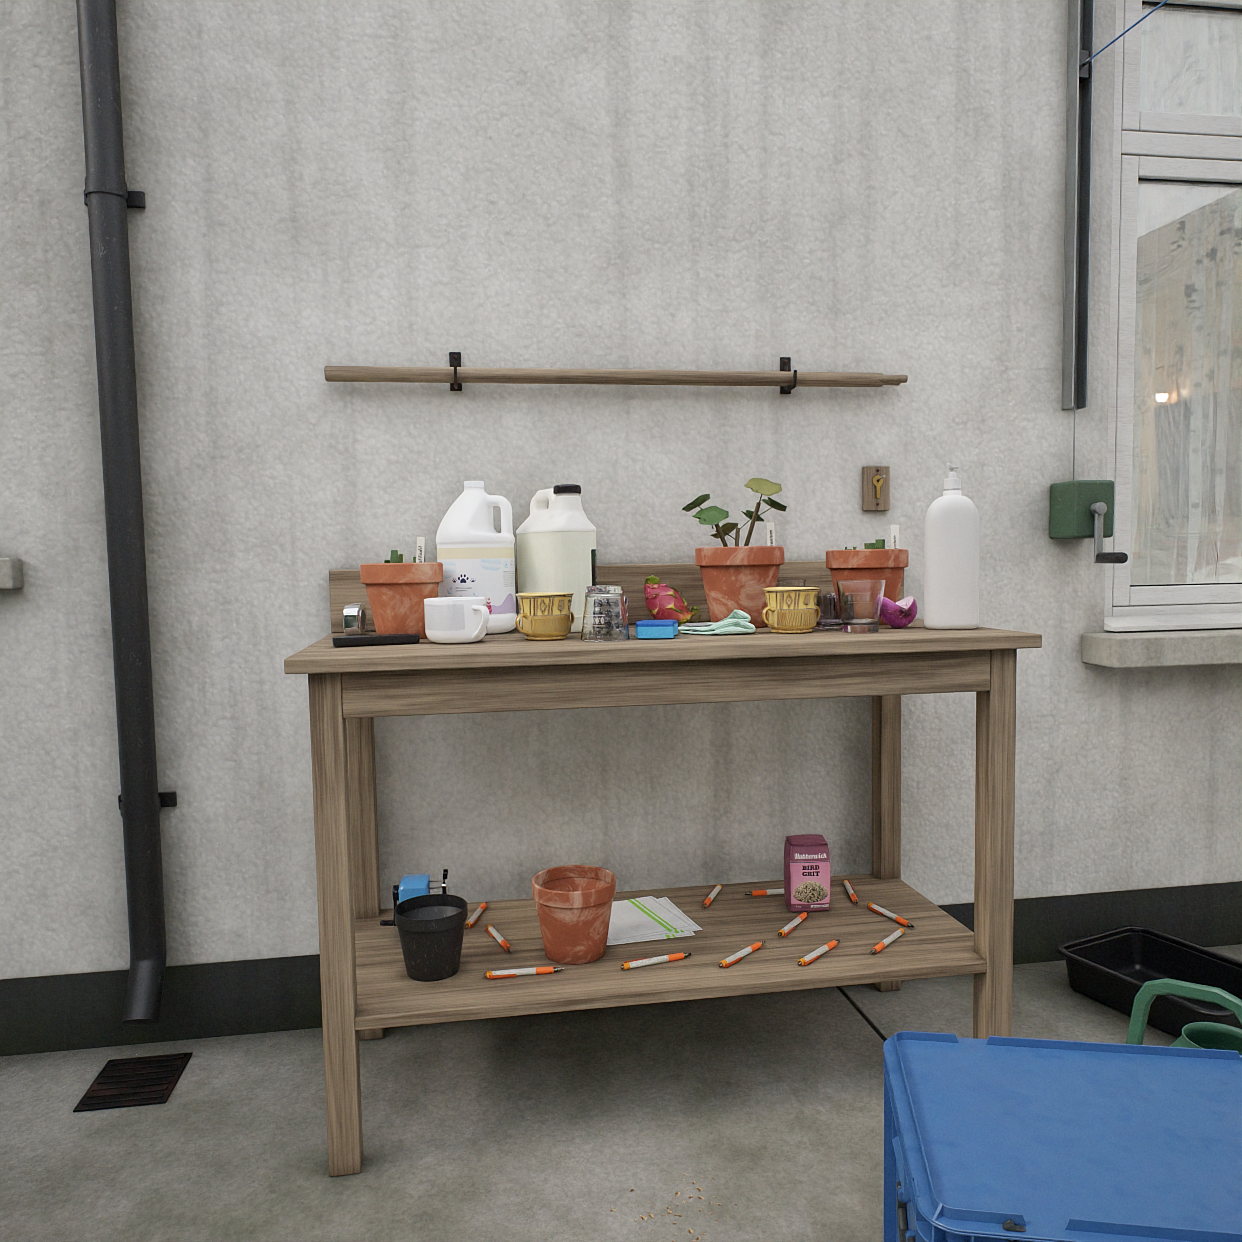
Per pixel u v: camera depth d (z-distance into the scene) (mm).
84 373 1905
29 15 1846
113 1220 1467
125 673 1878
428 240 1990
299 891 2041
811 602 1768
